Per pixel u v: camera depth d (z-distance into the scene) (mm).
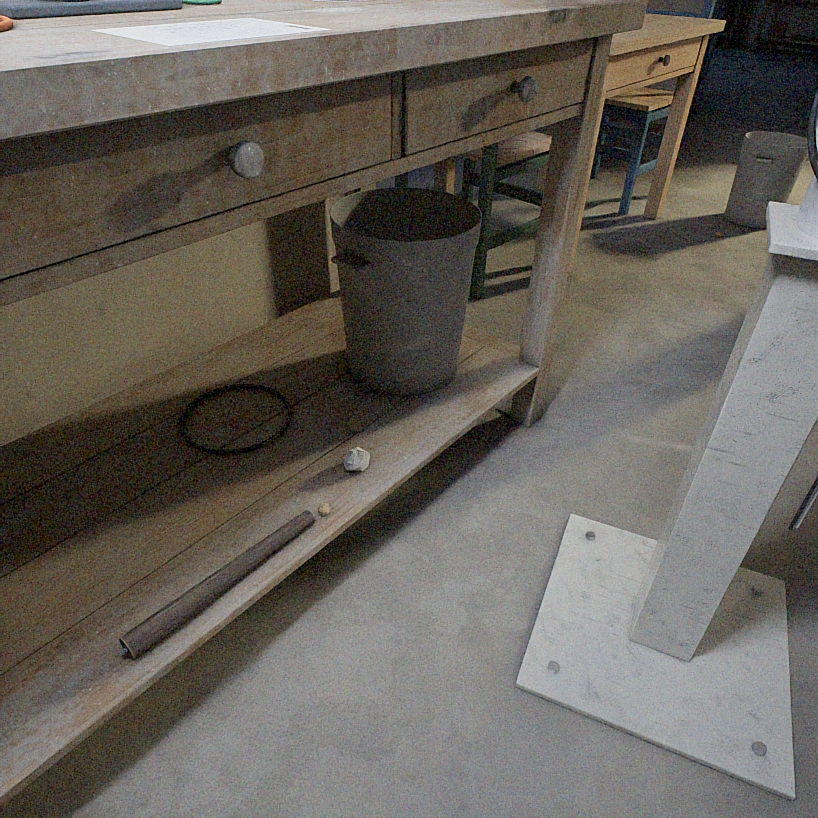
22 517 1046
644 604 1014
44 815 855
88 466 1148
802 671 1053
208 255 1413
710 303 2123
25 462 1153
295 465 1164
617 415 1608
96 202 531
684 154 3614
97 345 1295
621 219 2743
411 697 1000
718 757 926
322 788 891
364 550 1236
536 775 911
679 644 1032
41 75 430
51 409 1274
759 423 765
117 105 475
